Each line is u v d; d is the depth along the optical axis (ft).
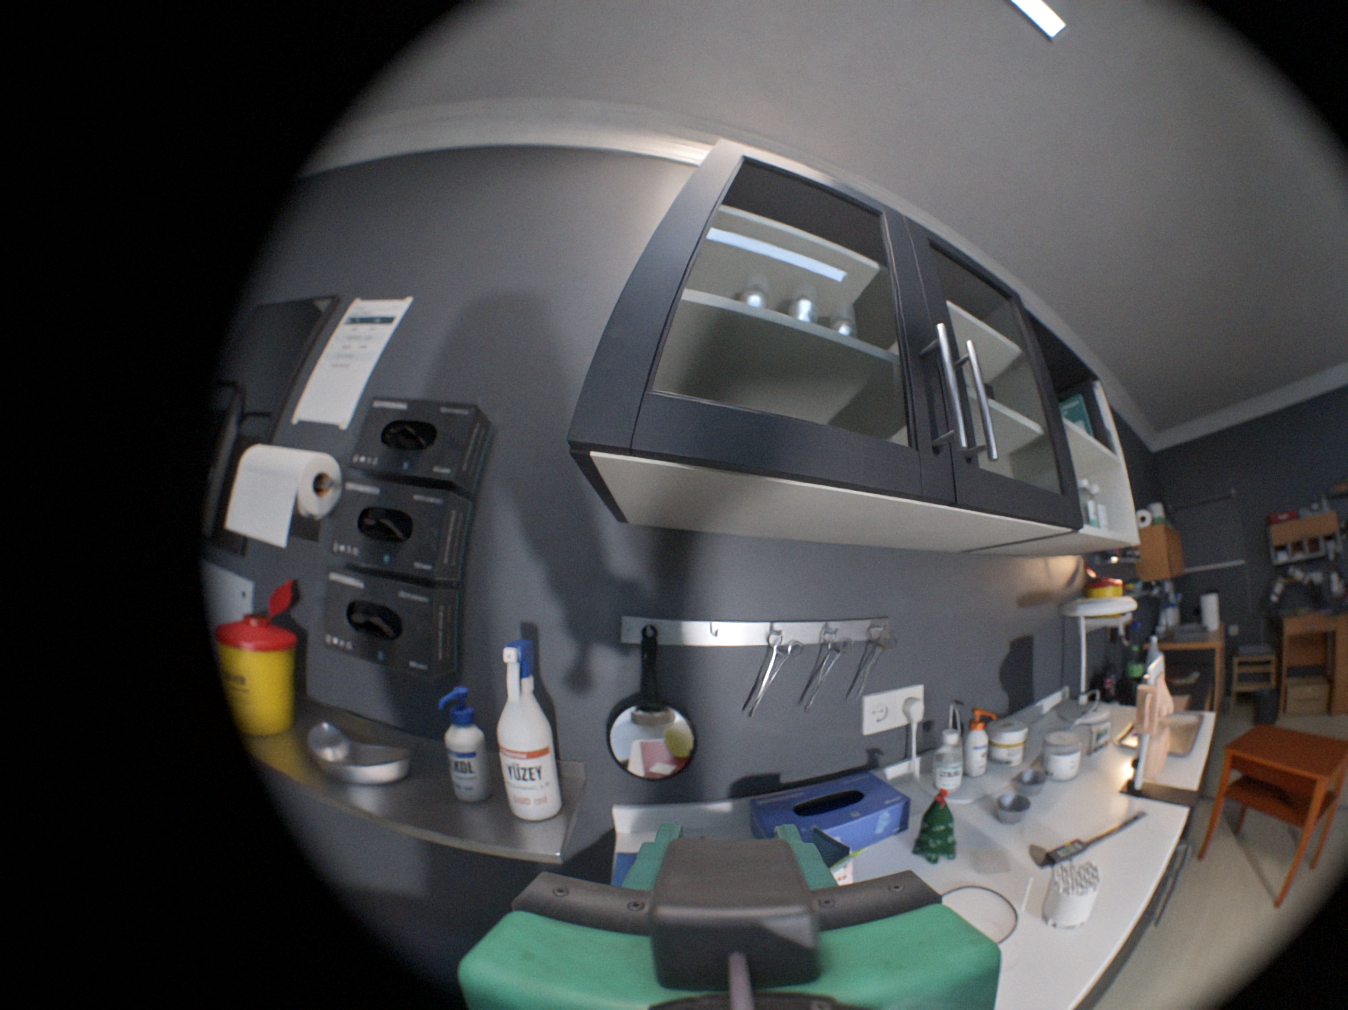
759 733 1.609
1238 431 5.687
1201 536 6.744
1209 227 1.970
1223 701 5.010
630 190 1.895
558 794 0.849
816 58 1.437
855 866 1.063
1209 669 2.985
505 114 1.047
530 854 0.534
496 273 1.310
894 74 1.574
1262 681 4.123
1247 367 4.092
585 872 0.913
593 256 1.678
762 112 1.993
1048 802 1.325
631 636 1.409
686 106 1.785
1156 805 0.926
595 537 1.465
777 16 0.985
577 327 1.577
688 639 1.535
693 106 1.803
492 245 1.288
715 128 2.080
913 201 3.098
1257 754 1.418
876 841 1.238
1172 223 2.239
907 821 1.347
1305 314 2.024
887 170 2.709
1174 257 2.717
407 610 0.744
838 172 2.733
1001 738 1.940
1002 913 0.648
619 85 1.344
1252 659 4.235
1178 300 3.416
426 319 1.040
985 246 3.615
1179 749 1.304
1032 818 1.222
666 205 2.034
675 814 1.235
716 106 1.853
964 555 2.604
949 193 2.915
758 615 1.773
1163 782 1.078
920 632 2.243
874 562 2.190
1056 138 1.867
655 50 1.099
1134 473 6.226
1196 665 3.339
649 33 0.907
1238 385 4.770
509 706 0.838
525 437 1.357
